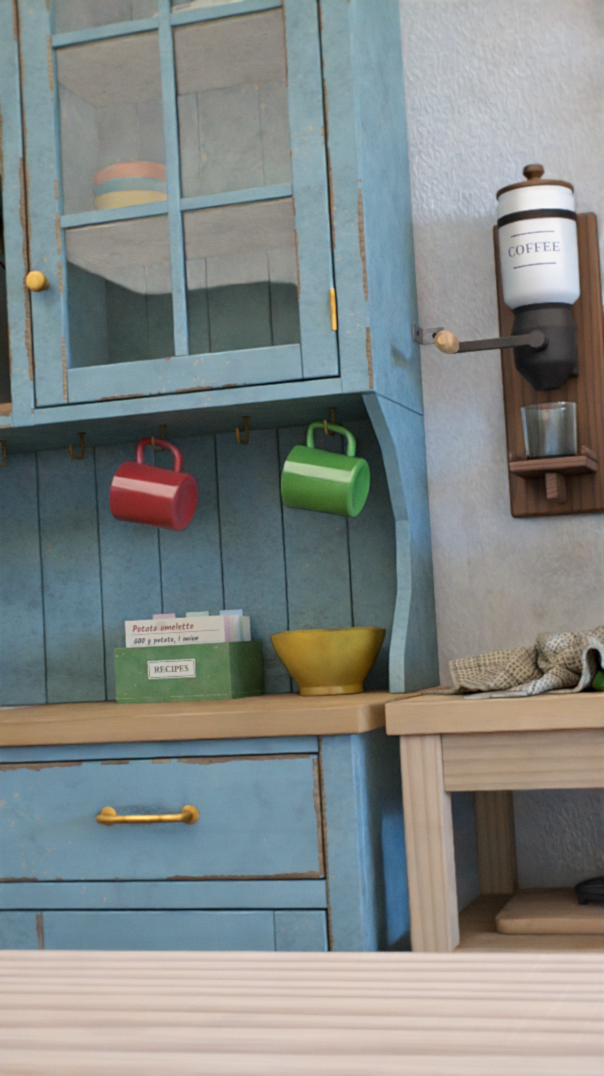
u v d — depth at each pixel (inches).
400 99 88.08
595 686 69.49
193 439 91.74
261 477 90.41
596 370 85.14
